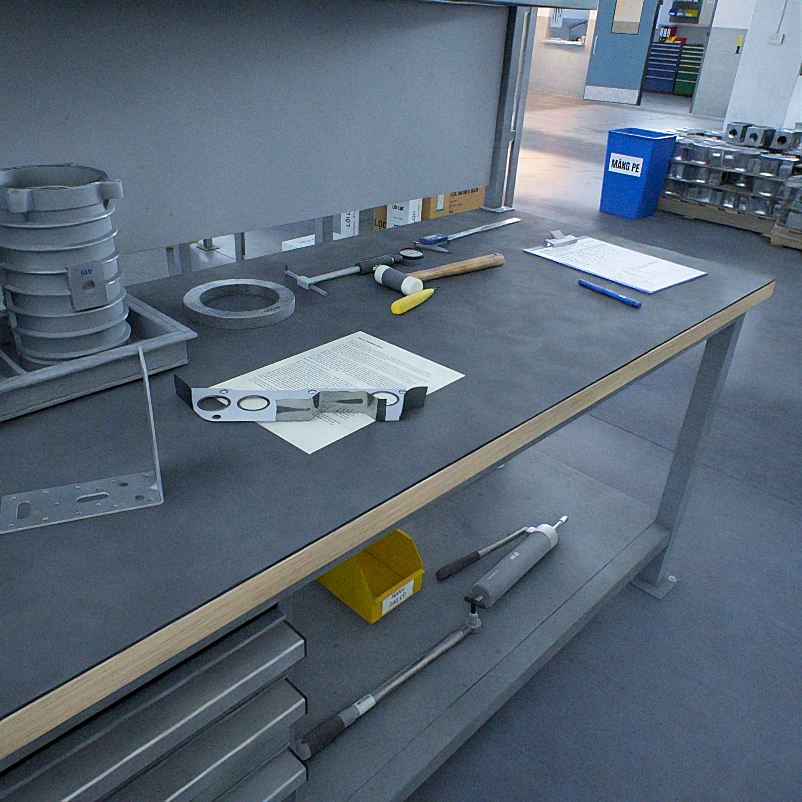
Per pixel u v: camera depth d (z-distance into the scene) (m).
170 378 0.961
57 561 0.642
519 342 1.131
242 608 0.647
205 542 0.675
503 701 1.351
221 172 1.290
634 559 1.677
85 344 0.915
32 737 0.528
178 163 1.224
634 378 1.213
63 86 1.048
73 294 0.870
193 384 0.949
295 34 1.292
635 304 1.296
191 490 0.745
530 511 1.817
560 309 1.269
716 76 11.992
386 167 1.579
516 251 1.568
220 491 0.747
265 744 0.813
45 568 0.633
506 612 1.505
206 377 0.969
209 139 1.248
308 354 1.049
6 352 0.975
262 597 0.662
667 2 15.585
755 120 9.888
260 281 1.253
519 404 0.950
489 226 1.724
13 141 1.028
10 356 0.966
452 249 1.555
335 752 1.200
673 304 1.325
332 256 1.465
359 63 1.420
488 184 1.865
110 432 0.835
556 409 0.965
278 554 0.666
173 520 0.701
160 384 0.944
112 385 0.919
